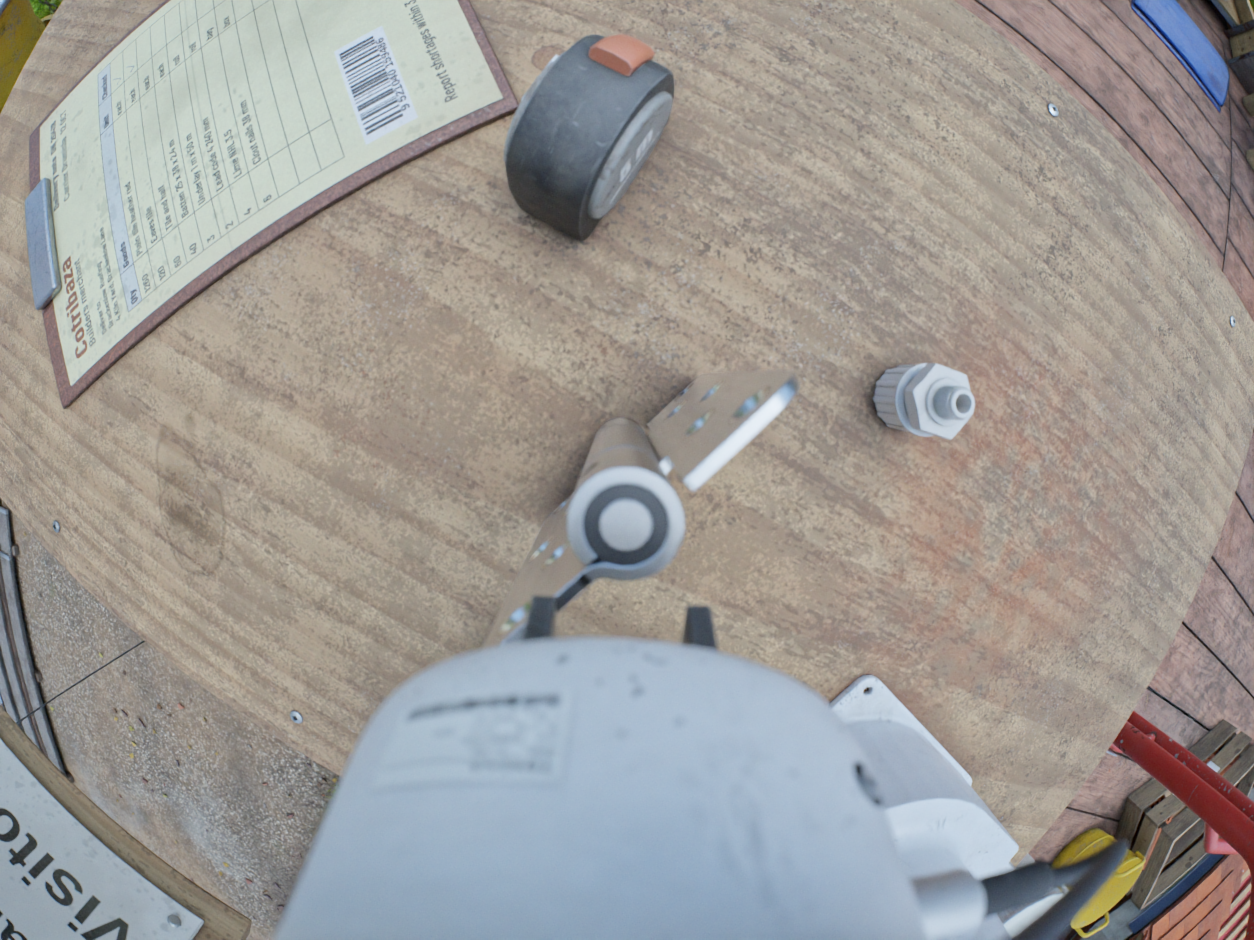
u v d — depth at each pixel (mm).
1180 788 275
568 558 135
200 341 243
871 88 225
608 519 111
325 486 253
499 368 245
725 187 234
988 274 238
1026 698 271
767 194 234
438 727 58
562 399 247
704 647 92
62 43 206
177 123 220
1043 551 258
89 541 258
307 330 243
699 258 239
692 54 224
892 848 51
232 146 223
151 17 206
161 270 232
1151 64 890
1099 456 250
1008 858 204
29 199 214
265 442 250
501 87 223
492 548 257
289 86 219
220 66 215
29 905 98
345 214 235
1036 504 254
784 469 251
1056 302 239
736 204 235
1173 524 256
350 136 225
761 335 243
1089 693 272
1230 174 925
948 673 267
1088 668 269
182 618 264
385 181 233
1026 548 257
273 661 266
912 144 229
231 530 256
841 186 233
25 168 221
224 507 255
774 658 264
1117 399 246
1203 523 257
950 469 251
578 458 251
